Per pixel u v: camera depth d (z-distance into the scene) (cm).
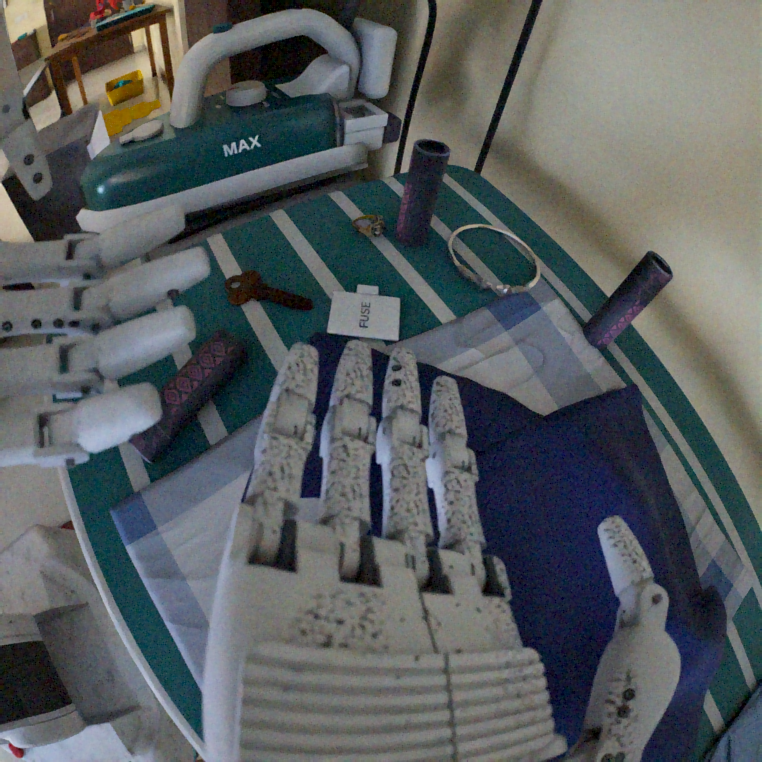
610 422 18.8
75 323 8.8
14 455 6.4
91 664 42.0
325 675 5.3
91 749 27.8
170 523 14.4
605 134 26.3
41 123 184.0
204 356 16.3
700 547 16.4
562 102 27.9
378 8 36.9
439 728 5.1
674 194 23.8
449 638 7.2
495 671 6.6
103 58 245.0
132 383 17.2
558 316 22.5
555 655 13.2
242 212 25.7
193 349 18.5
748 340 22.9
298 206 24.3
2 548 68.1
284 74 67.5
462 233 24.9
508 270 23.8
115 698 39.9
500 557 15.3
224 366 16.7
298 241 22.7
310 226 23.5
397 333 20.1
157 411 8.2
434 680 6.0
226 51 17.2
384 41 21.3
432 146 18.6
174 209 10.1
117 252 9.7
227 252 21.7
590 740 6.0
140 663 11.3
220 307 19.9
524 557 15.4
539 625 13.9
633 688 6.1
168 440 15.2
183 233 23.8
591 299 23.9
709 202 21.2
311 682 5.1
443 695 5.7
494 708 5.8
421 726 5.1
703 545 16.5
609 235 32.1
